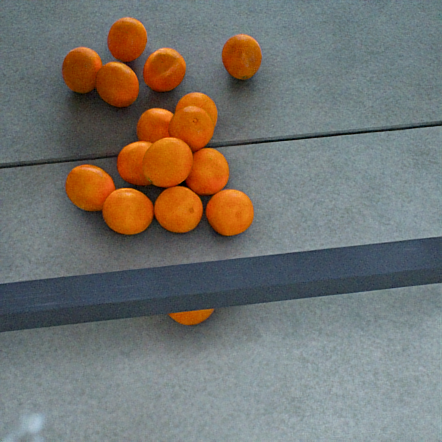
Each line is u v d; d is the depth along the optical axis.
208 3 1.509
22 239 1.161
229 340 1.053
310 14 1.486
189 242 1.155
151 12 1.494
